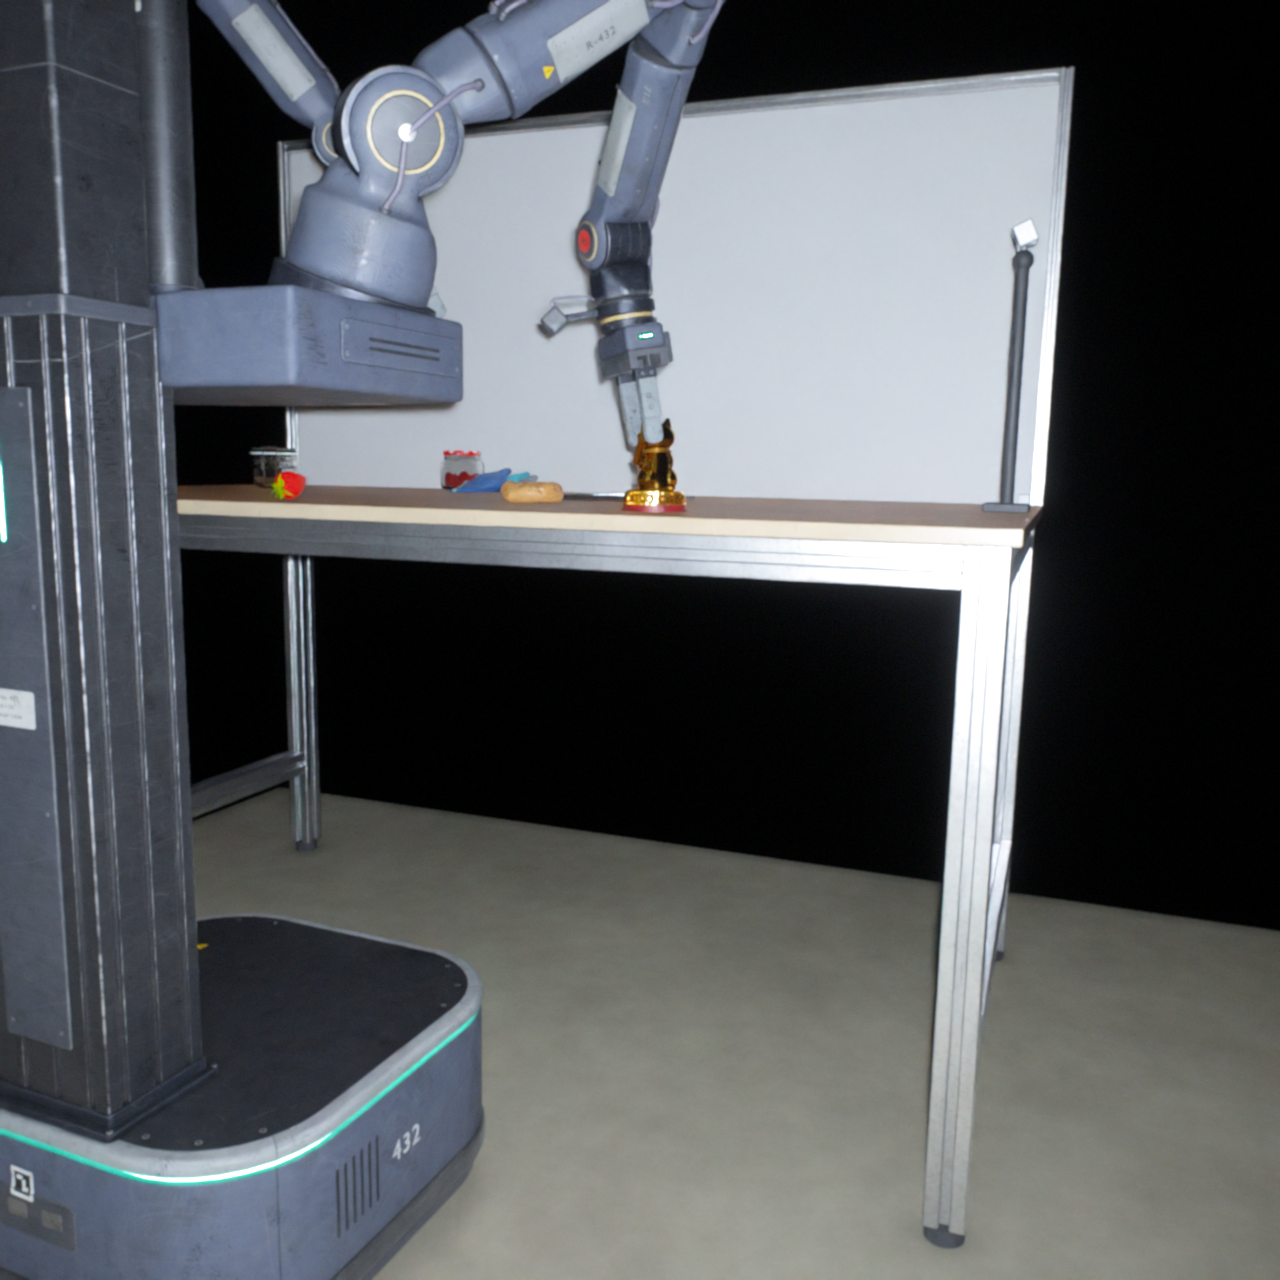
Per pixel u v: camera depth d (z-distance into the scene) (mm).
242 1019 1216
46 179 904
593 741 2602
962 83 1841
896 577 1166
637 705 2550
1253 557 2067
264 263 2744
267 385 946
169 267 1067
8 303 915
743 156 1993
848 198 1942
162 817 1032
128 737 989
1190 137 2012
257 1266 1003
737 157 1997
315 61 1385
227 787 2208
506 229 2166
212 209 2576
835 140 1936
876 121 1909
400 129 1011
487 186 2167
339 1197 1062
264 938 1422
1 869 1012
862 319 1962
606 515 1257
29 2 886
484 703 2692
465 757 2732
